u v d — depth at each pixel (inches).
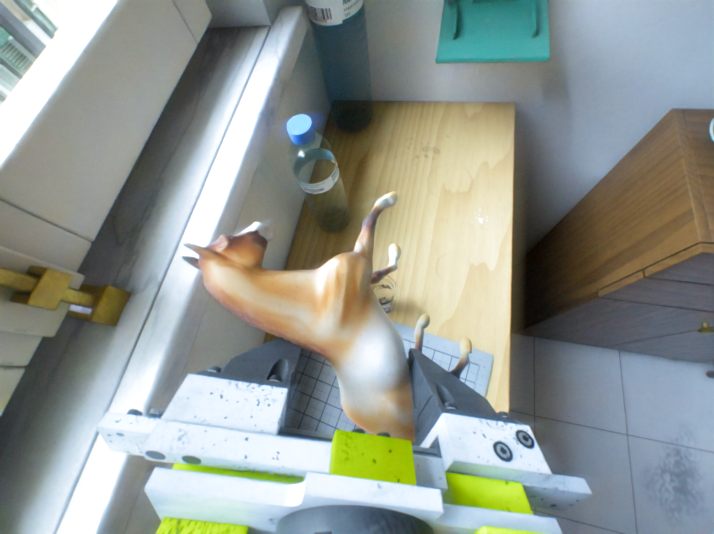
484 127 21.88
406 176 21.35
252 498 3.57
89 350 9.85
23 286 7.67
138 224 11.47
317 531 3.33
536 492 4.90
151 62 11.25
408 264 18.96
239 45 14.61
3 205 7.79
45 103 8.37
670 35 16.97
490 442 4.82
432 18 18.39
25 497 8.48
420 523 3.61
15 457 8.93
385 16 18.77
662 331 30.41
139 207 11.78
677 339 31.89
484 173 20.51
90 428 8.91
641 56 18.18
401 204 20.59
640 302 24.94
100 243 11.41
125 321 10.04
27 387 9.70
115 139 10.34
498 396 15.63
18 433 9.18
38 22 44.53
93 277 10.89
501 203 19.52
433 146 21.94
